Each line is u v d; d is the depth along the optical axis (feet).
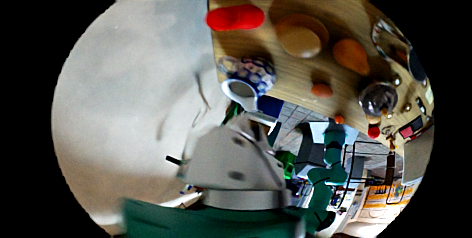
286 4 0.331
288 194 0.212
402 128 0.481
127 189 0.955
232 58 0.722
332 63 0.615
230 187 0.174
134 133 1.100
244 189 0.200
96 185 0.373
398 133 0.584
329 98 0.921
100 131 0.590
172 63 1.213
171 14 0.608
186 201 3.815
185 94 1.810
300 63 0.757
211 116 3.178
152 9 0.351
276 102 4.343
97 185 0.392
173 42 0.992
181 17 0.757
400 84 0.275
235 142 0.249
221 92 3.059
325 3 0.193
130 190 1.017
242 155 0.247
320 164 4.315
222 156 0.196
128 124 0.975
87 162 0.357
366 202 7.599
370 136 0.829
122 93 0.764
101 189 0.432
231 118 5.101
